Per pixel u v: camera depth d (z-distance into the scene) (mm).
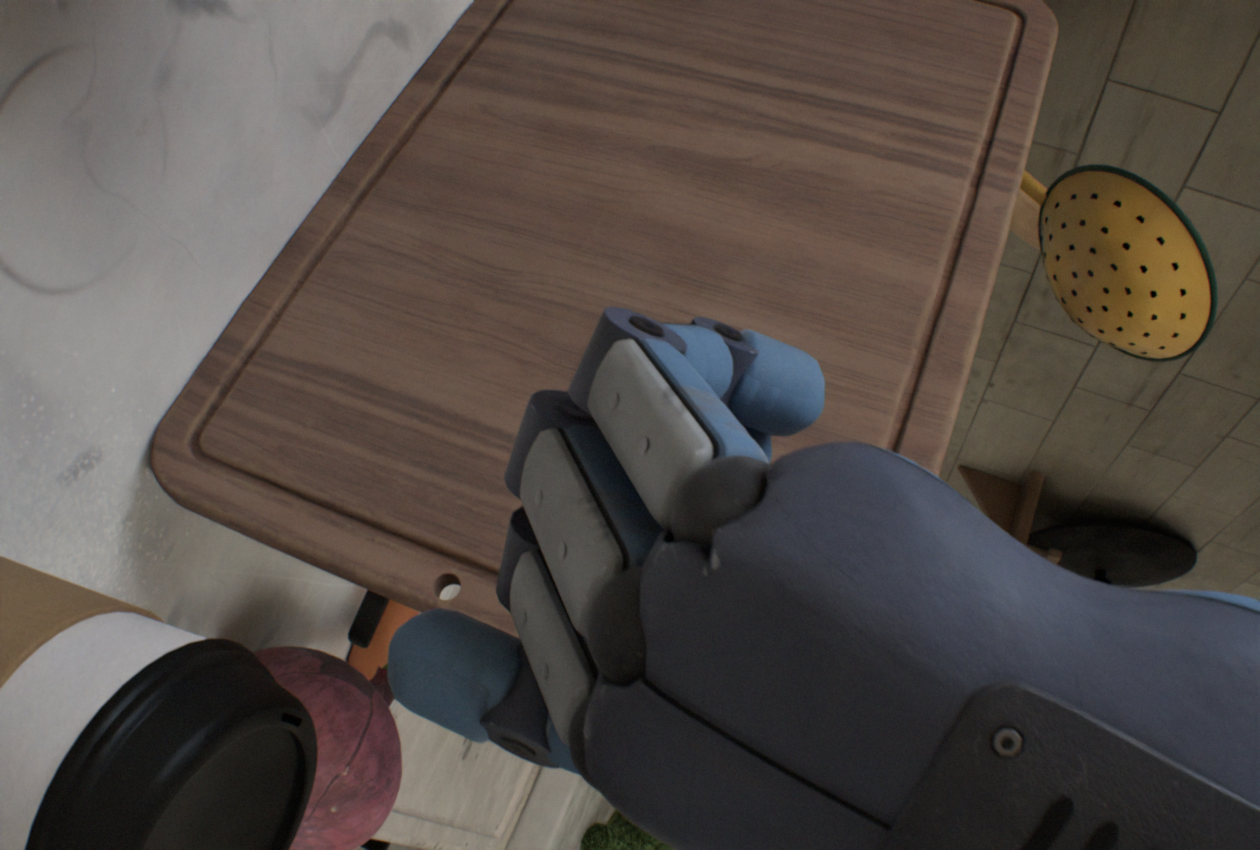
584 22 351
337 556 252
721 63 335
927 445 256
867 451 109
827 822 105
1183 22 549
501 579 157
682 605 108
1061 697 95
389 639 431
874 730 101
